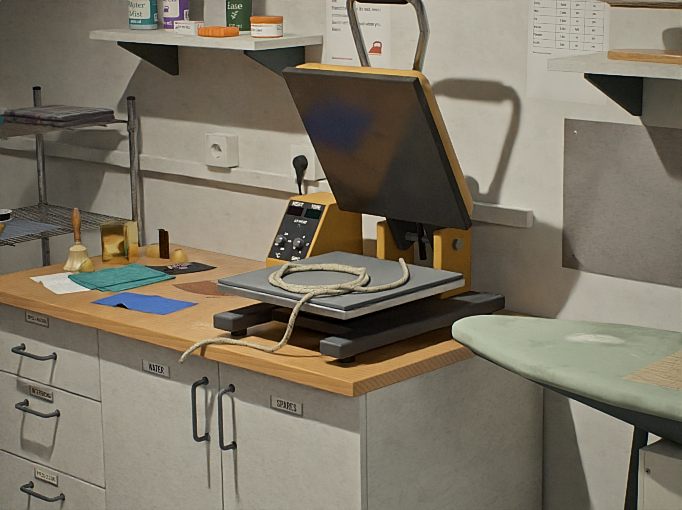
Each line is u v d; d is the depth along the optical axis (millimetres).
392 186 3413
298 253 3589
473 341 2962
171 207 4322
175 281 3876
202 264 4055
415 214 3425
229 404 3329
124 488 3640
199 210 4243
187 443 3450
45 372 3784
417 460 3212
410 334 3251
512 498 3480
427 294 3274
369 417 3081
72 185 4620
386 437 3128
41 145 4602
